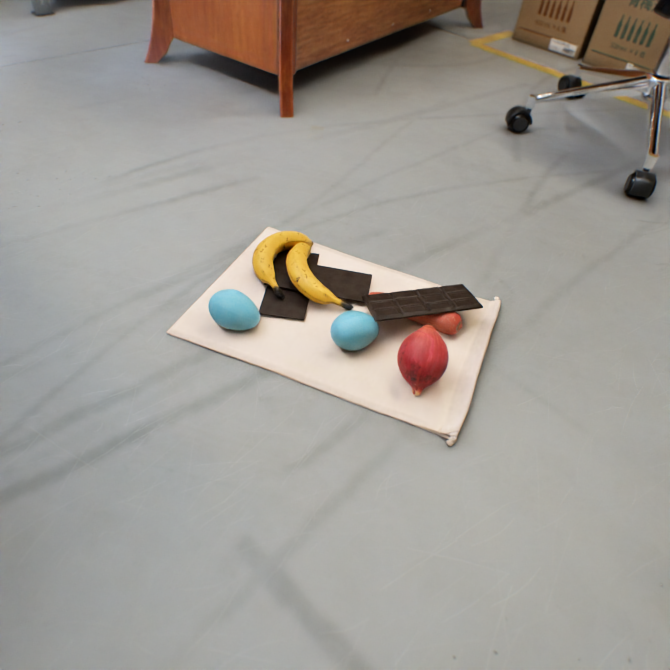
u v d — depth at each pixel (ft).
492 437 2.347
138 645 1.681
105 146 3.930
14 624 1.696
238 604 1.788
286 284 2.889
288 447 2.232
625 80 4.359
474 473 2.212
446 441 2.286
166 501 2.024
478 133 4.590
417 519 2.049
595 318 2.971
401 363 2.395
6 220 3.198
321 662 1.686
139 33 5.749
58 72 4.835
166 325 2.679
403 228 3.461
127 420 2.266
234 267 3.018
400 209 3.622
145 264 3.005
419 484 2.156
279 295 2.794
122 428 2.236
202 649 1.687
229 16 4.529
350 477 2.155
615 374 2.677
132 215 3.333
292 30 4.212
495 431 2.371
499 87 5.419
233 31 4.590
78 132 4.053
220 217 3.391
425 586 1.875
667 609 1.883
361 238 3.345
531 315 2.947
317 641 1.727
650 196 4.025
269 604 1.795
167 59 5.267
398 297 2.739
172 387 2.407
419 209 3.641
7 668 1.613
